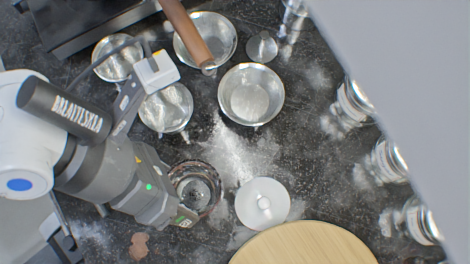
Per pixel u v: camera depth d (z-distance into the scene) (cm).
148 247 69.7
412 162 11.9
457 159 9.6
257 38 76.3
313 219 70.7
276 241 66.4
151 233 70.1
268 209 69.3
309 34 77.0
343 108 70.8
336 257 65.9
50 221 135.2
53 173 46.0
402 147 12.1
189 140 73.1
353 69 12.7
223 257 69.5
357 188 71.7
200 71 75.4
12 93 42.4
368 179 72.0
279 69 75.6
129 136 73.2
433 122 9.9
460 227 10.7
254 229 69.5
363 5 10.3
